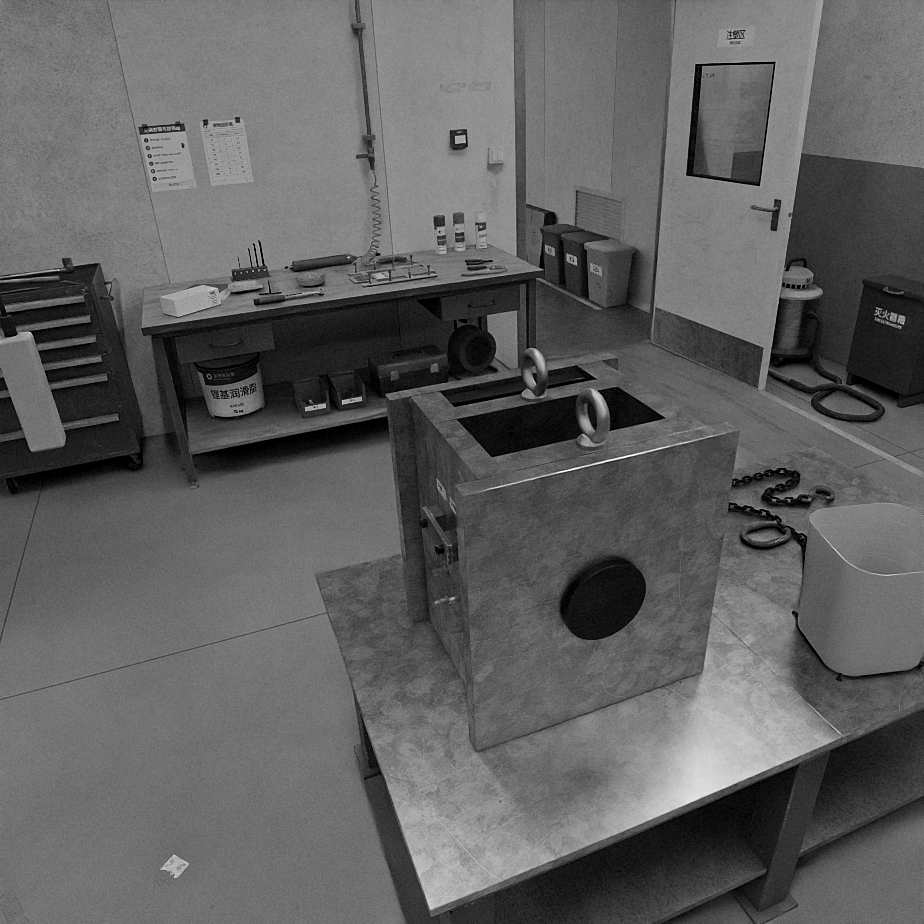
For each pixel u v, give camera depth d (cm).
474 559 112.1
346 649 157.3
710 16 384.3
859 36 391.2
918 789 170.0
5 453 333.6
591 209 620.5
